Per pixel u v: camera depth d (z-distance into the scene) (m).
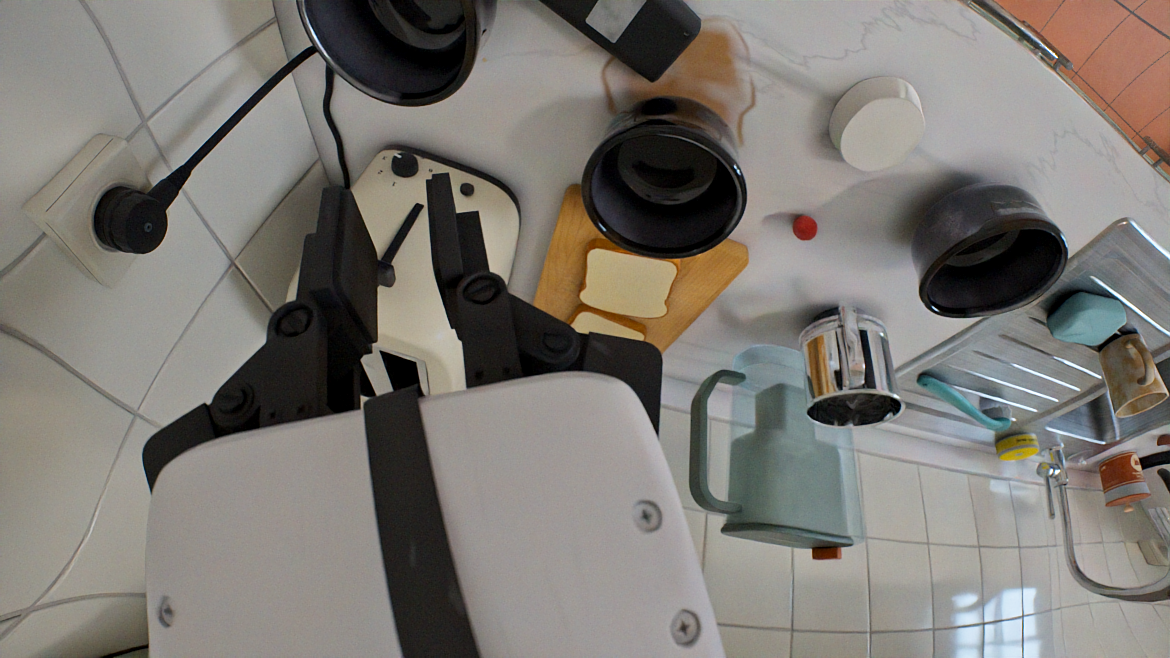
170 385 0.279
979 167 0.295
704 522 0.598
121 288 0.216
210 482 0.059
